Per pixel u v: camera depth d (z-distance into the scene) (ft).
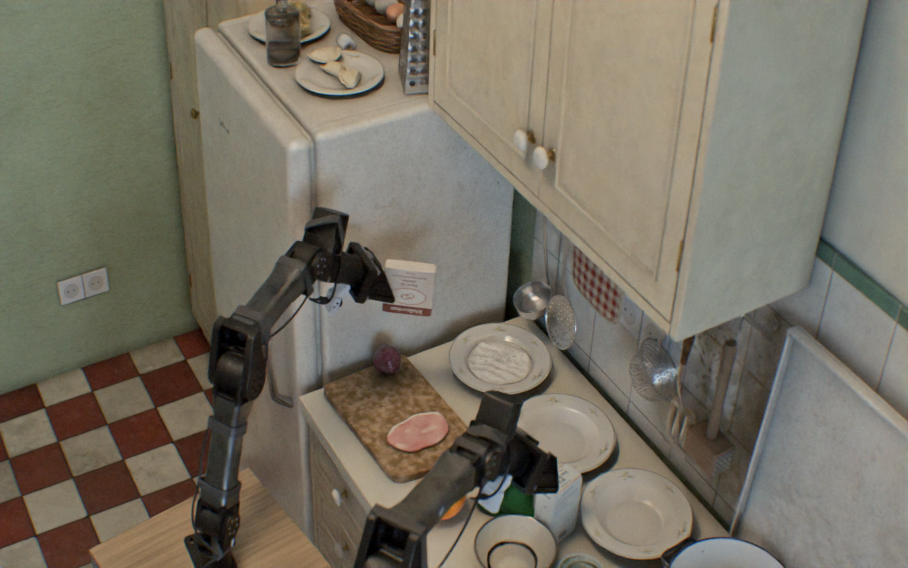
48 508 11.558
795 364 6.645
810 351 6.436
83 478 11.897
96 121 11.810
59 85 11.399
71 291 12.599
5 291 12.200
